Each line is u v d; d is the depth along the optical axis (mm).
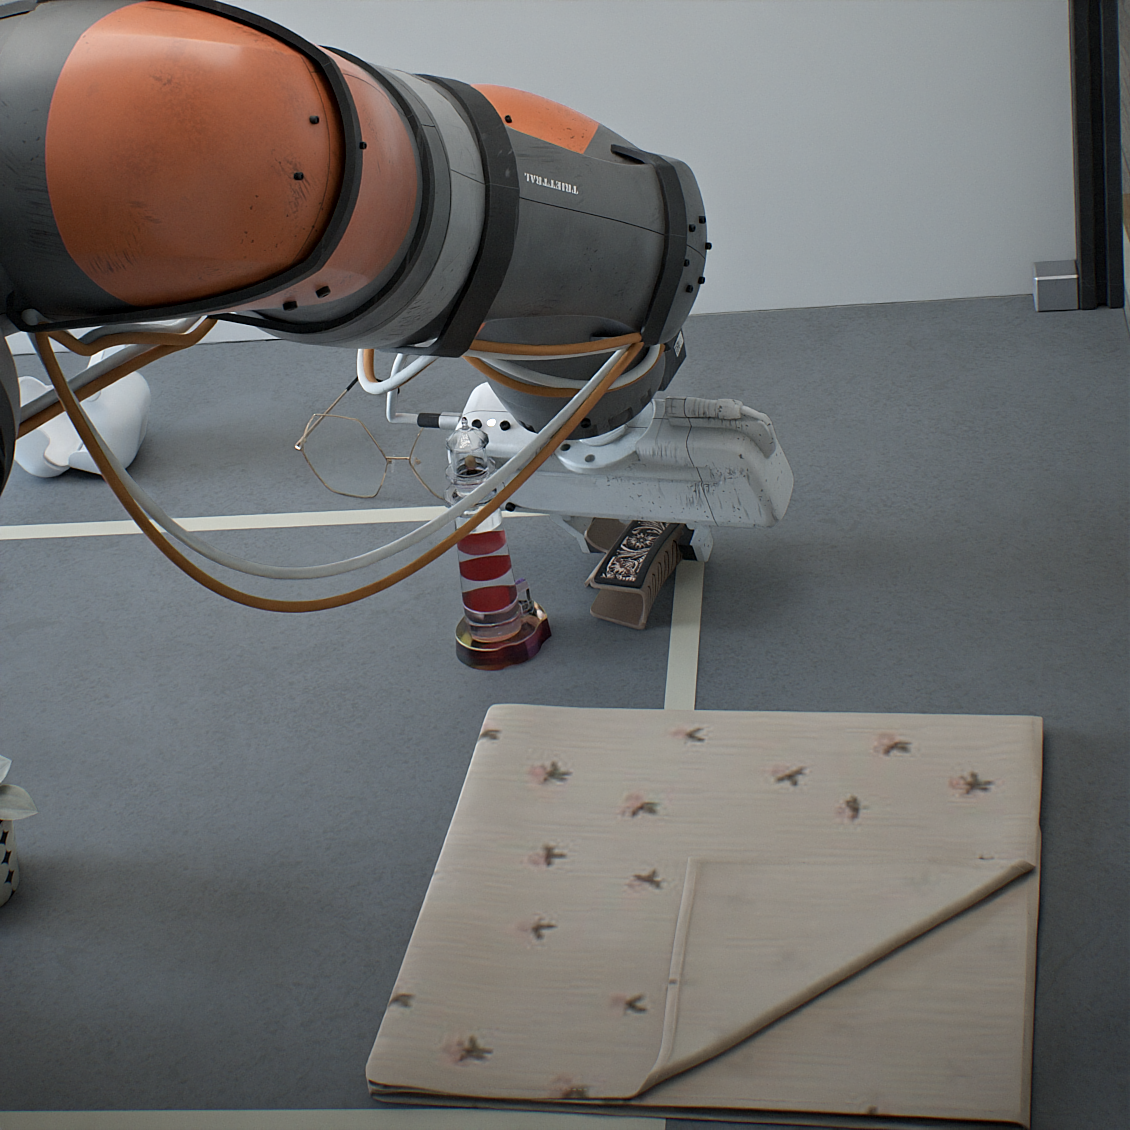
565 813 1379
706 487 1508
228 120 994
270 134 1000
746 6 1786
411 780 1436
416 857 1375
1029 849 1302
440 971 1276
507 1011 1249
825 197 1843
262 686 1537
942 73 1791
